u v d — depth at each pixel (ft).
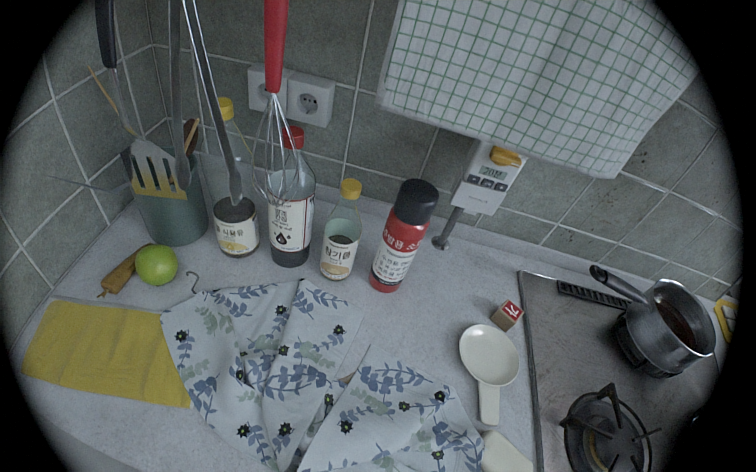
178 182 1.309
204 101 2.115
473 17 0.707
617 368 1.957
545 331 2.054
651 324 1.813
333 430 1.378
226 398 1.422
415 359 1.799
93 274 1.741
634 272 2.449
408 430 1.460
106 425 1.281
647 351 1.842
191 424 1.377
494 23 0.709
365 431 1.398
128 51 1.701
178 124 1.151
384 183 2.328
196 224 1.947
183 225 1.867
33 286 1.479
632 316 1.982
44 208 1.459
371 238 2.345
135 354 1.504
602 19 0.639
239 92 2.026
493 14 0.695
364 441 1.371
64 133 1.463
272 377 1.507
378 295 2.033
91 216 1.812
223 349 1.562
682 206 1.943
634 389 1.870
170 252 1.745
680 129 1.609
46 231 1.505
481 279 2.284
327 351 1.725
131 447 1.254
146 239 1.973
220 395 1.435
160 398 1.405
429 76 0.821
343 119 2.036
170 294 1.770
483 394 1.679
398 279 1.943
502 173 1.680
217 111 1.086
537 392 1.756
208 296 1.779
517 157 1.554
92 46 1.438
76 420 1.253
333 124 2.074
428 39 0.759
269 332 1.736
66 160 1.524
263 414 1.415
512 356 1.873
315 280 2.019
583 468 1.504
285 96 1.849
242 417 1.424
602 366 1.949
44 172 1.402
